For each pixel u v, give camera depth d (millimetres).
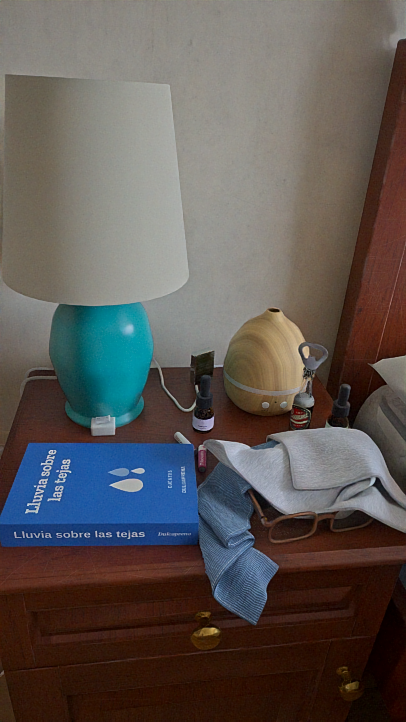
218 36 642
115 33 627
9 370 835
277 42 654
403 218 729
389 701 702
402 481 732
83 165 480
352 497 558
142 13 620
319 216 775
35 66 633
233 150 712
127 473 560
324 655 625
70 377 633
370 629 610
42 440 653
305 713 695
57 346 627
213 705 650
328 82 685
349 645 621
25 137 484
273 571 499
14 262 541
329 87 688
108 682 592
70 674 575
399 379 724
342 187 758
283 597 565
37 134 476
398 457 749
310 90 687
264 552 514
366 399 851
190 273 793
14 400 864
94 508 511
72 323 609
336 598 574
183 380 806
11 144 501
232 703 654
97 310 606
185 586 525
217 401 757
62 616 530
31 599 504
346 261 818
